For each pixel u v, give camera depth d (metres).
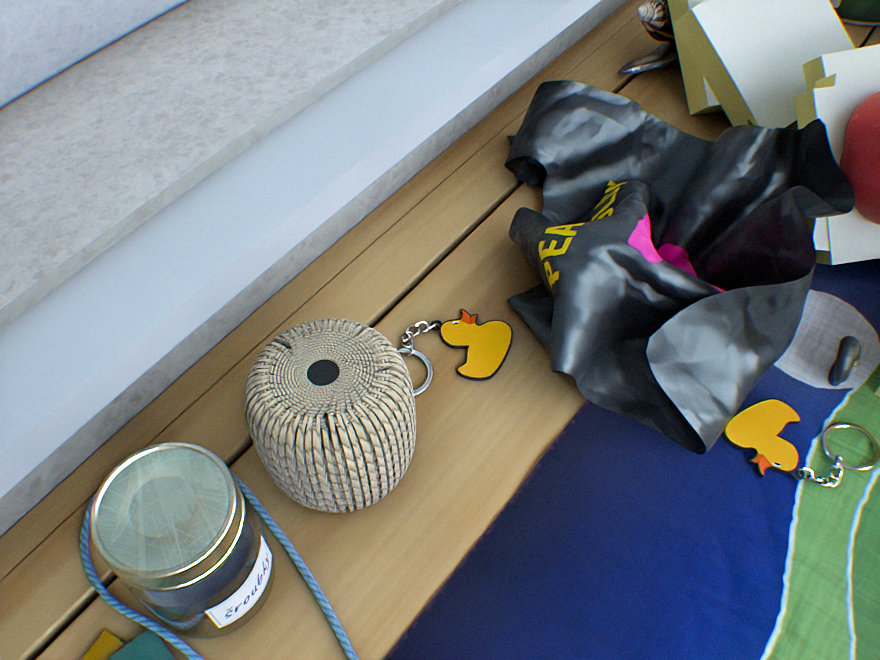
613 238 0.378
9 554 0.344
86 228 0.323
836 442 0.374
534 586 0.333
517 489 0.364
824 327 0.422
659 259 0.377
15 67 0.377
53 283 0.311
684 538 0.344
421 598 0.331
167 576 0.263
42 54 0.386
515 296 0.429
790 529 0.346
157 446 0.295
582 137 0.472
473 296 0.441
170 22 0.433
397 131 0.381
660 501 0.357
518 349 0.417
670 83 0.576
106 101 0.383
